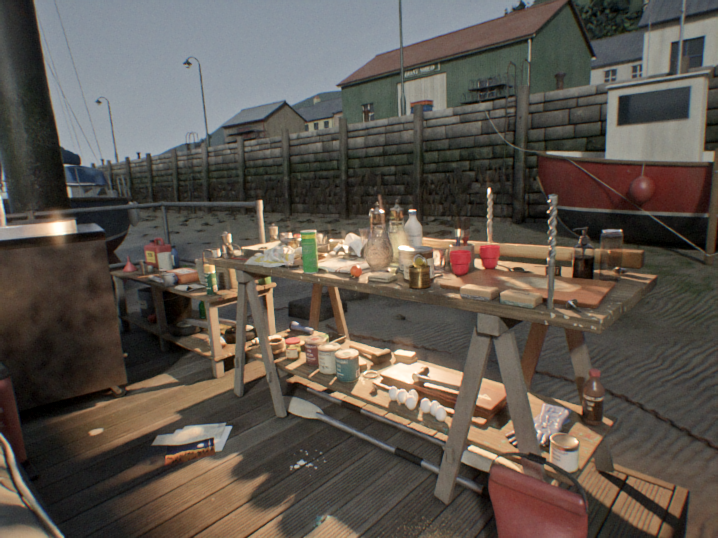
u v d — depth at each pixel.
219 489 1.836
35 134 3.586
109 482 1.914
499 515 1.252
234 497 1.780
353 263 2.033
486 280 1.603
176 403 2.579
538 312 1.281
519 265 1.888
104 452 2.135
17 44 3.461
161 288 3.192
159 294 3.332
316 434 2.187
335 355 2.118
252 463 1.989
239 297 2.412
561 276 1.661
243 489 1.823
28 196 3.616
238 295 2.415
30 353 2.371
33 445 2.229
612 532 1.515
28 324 2.350
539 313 1.279
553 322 1.257
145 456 2.083
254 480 1.875
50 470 2.020
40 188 3.642
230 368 3.031
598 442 1.552
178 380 2.881
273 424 2.299
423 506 1.678
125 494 1.834
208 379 2.873
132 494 1.831
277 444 2.122
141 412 2.497
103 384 2.576
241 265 2.296
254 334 3.125
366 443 2.091
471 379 1.504
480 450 1.959
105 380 2.579
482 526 1.571
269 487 1.831
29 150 3.572
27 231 2.388
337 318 2.722
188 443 2.166
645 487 1.715
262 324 2.318
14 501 0.932
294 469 1.932
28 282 2.326
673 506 1.615
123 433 2.293
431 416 1.773
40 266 2.344
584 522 1.132
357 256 2.310
